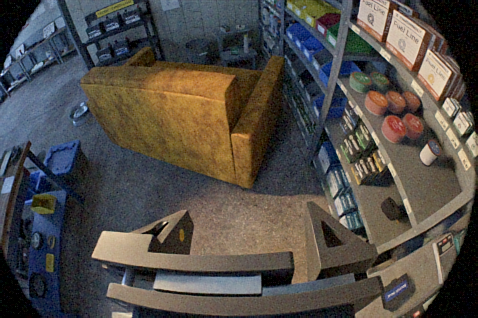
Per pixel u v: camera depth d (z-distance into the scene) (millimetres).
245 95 1496
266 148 1712
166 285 70
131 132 1554
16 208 852
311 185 1625
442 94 402
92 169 1901
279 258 72
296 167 1727
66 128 2337
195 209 1603
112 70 1211
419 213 572
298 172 1700
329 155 1403
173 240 105
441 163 665
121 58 2135
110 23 1809
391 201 901
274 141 1890
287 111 2082
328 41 1024
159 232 113
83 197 1718
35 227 1343
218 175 1568
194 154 1446
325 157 1463
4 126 2905
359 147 1056
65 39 3838
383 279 450
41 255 1195
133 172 1836
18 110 3107
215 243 1447
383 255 1224
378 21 581
